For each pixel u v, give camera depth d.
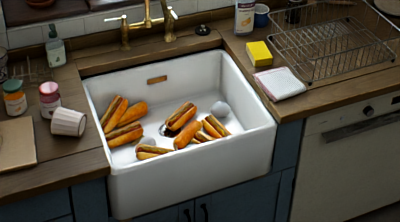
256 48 2.228
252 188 2.162
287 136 2.089
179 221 2.081
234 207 2.190
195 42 2.304
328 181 2.366
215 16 2.423
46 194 1.747
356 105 2.151
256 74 2.129
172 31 2.293
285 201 2.295
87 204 1.842
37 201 1.747
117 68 2.198
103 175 1.755
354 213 2.585
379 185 2.551
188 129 2.140
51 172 1.714
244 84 2.171
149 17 2.218
